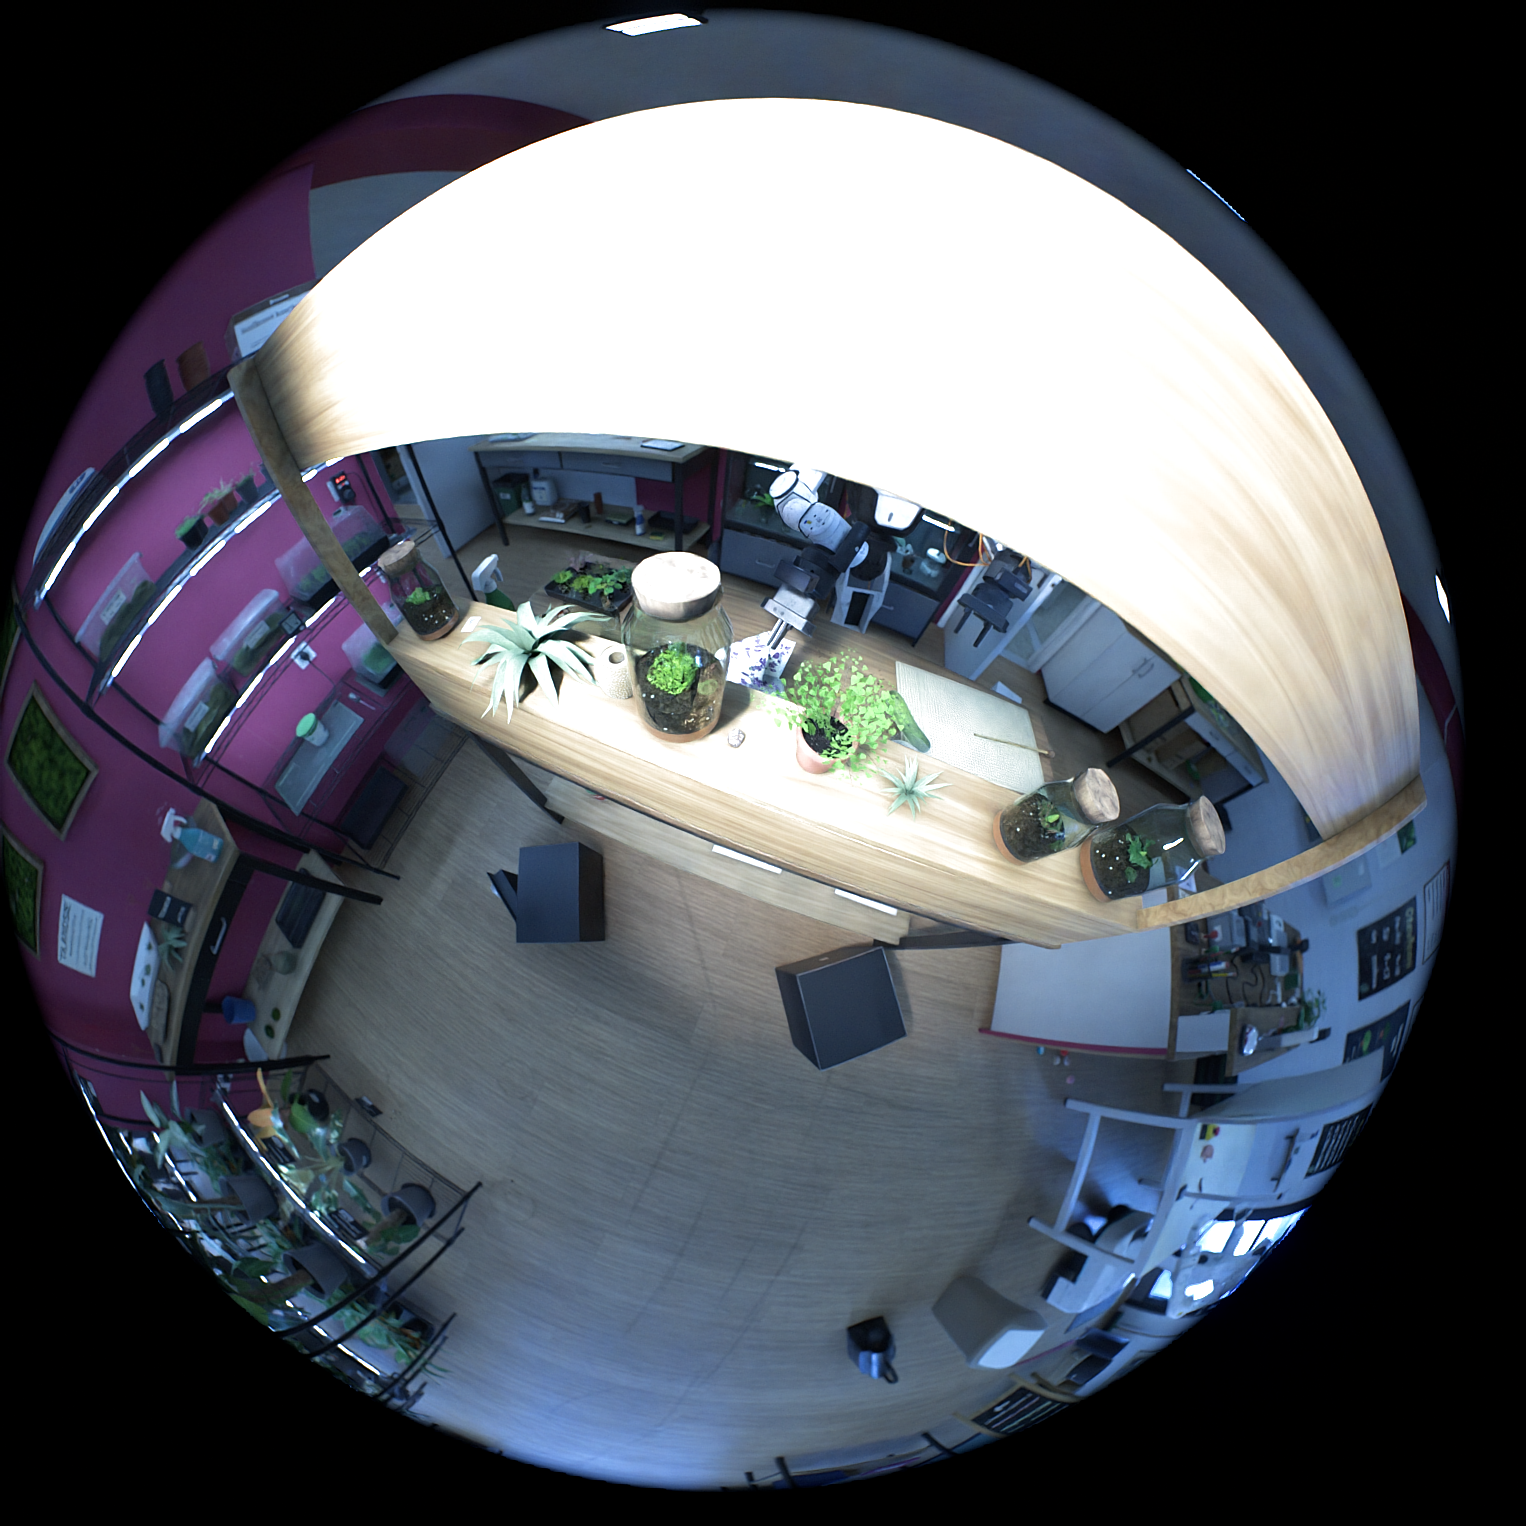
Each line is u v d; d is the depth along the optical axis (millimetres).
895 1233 685
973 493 138
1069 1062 1024
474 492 2396
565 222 64
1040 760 809
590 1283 502
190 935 328
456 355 131
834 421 137
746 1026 1169
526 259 81
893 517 878
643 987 1208
